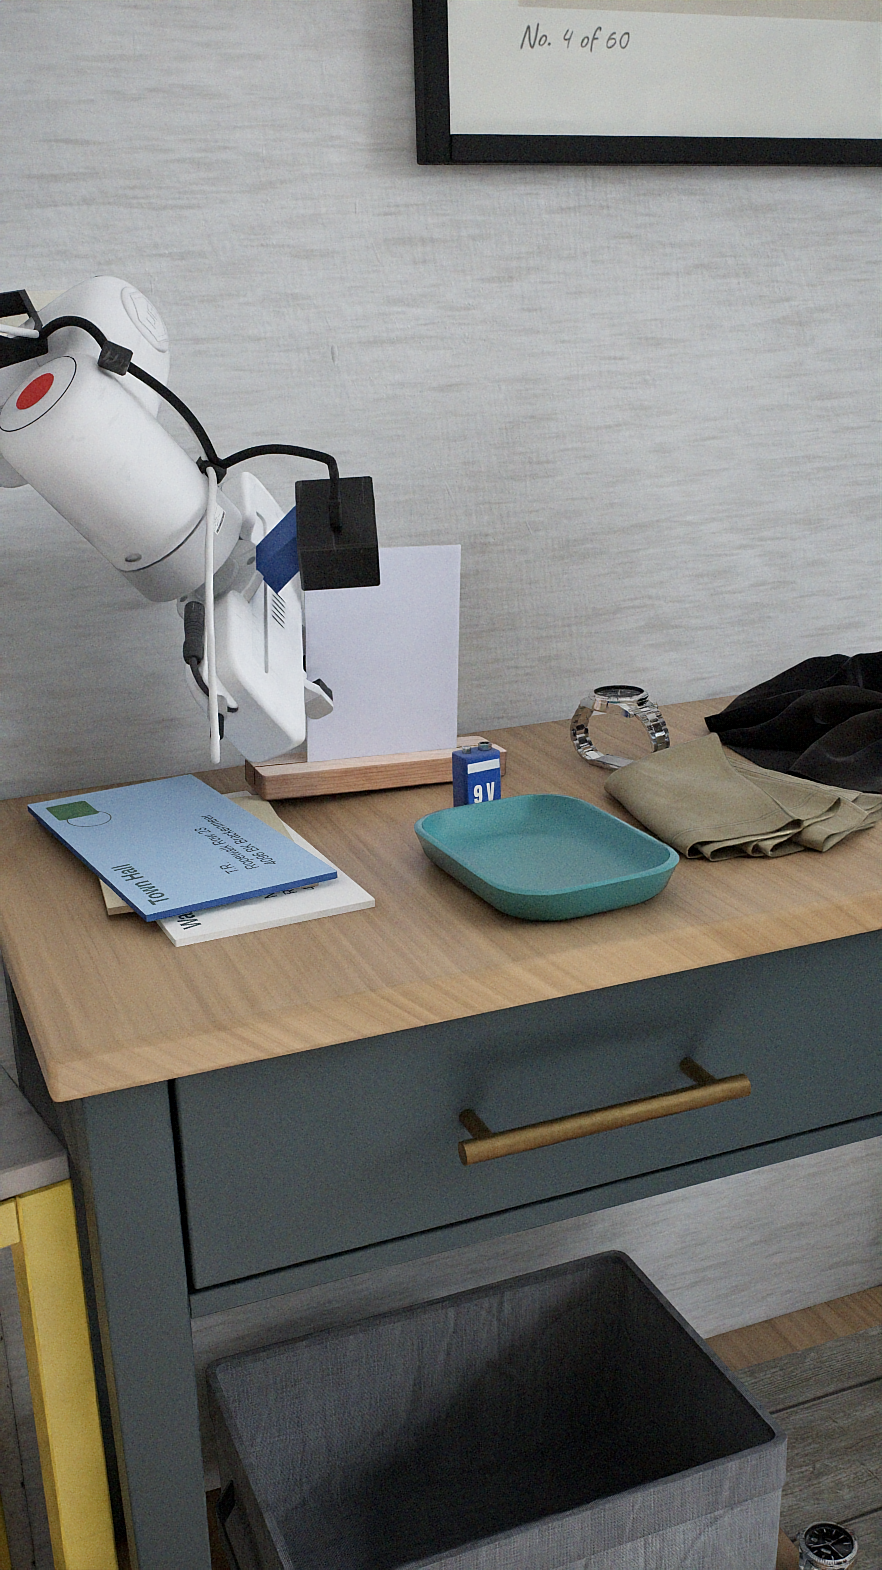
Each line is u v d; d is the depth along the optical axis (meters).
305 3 0.992
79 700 1.058
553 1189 0.830
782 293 1.175
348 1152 0.775
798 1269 1.456
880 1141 1.451
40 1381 0.797
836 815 0.920
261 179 1.011
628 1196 0.853
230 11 0.977
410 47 1.024
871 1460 1.239
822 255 1.179
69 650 1.047
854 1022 0.877
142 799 0.990
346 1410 1.184
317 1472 1.188
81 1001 0.737
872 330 1.212
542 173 1.080
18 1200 0.764
